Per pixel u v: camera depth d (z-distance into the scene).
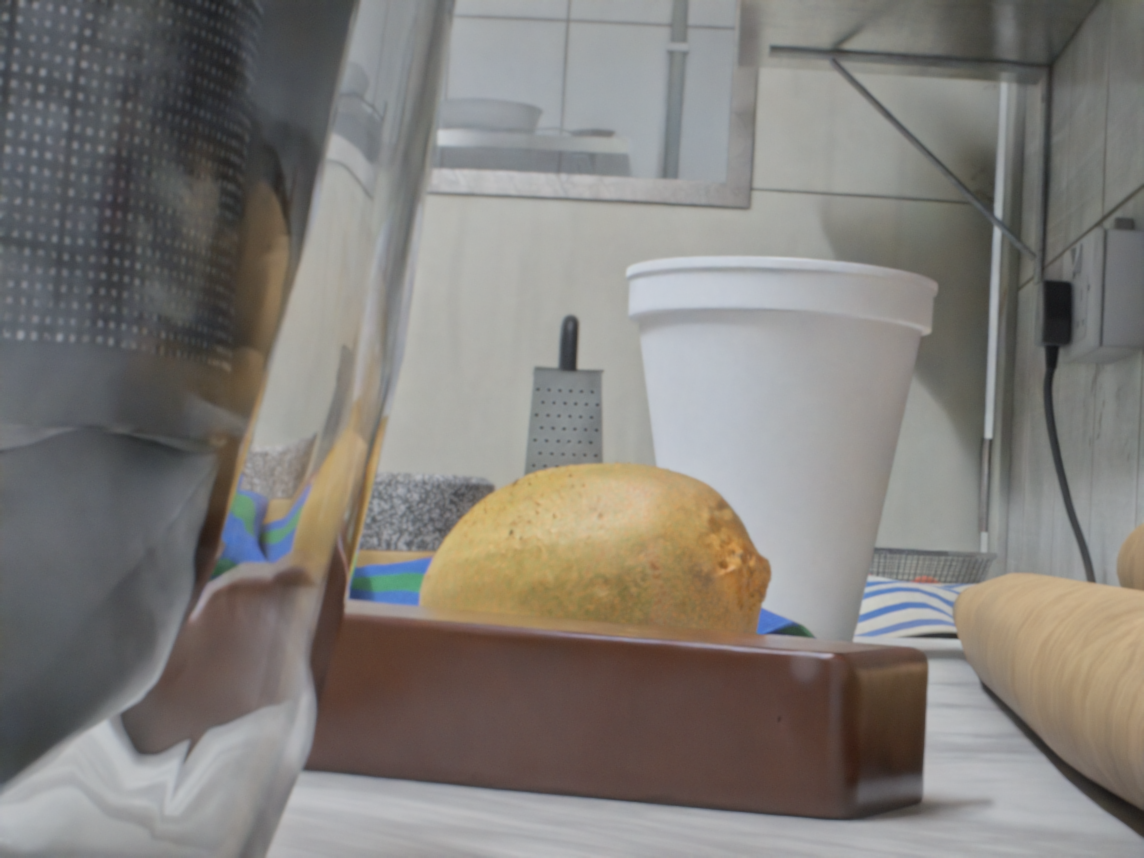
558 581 0.331
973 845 0.245
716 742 0.264
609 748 0.269
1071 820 0.272
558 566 0.331
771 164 2.303
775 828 0.251
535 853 0.222
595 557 0.331
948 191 2.336
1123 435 1.631
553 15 3.645
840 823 0.259
